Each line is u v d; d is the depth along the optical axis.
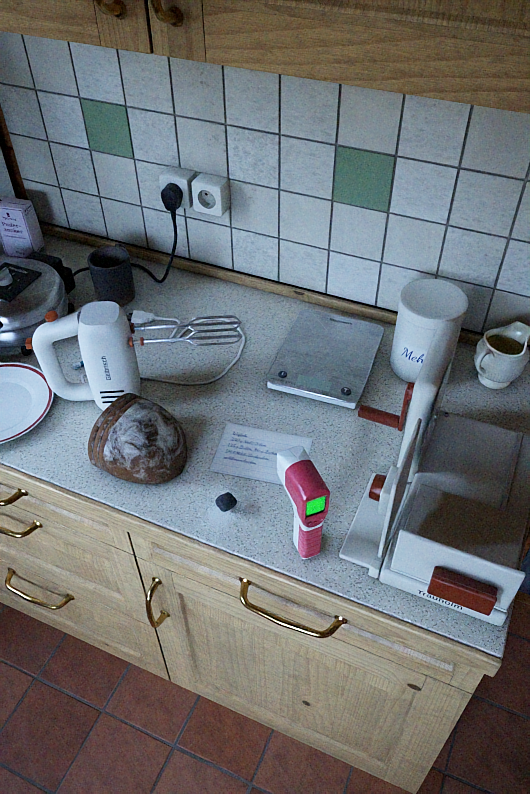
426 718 1.128
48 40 1.218
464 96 0.683
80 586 1.394
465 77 0.670
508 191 1.058
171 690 1.715
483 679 1.726
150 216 1.402
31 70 1.281
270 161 1.197
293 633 1.119
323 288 1.341
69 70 1.242
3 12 0.839
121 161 1.336
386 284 1.272
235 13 0.721
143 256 1.472
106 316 1.044
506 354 1.123
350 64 0.708
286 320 1.328
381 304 1.309
